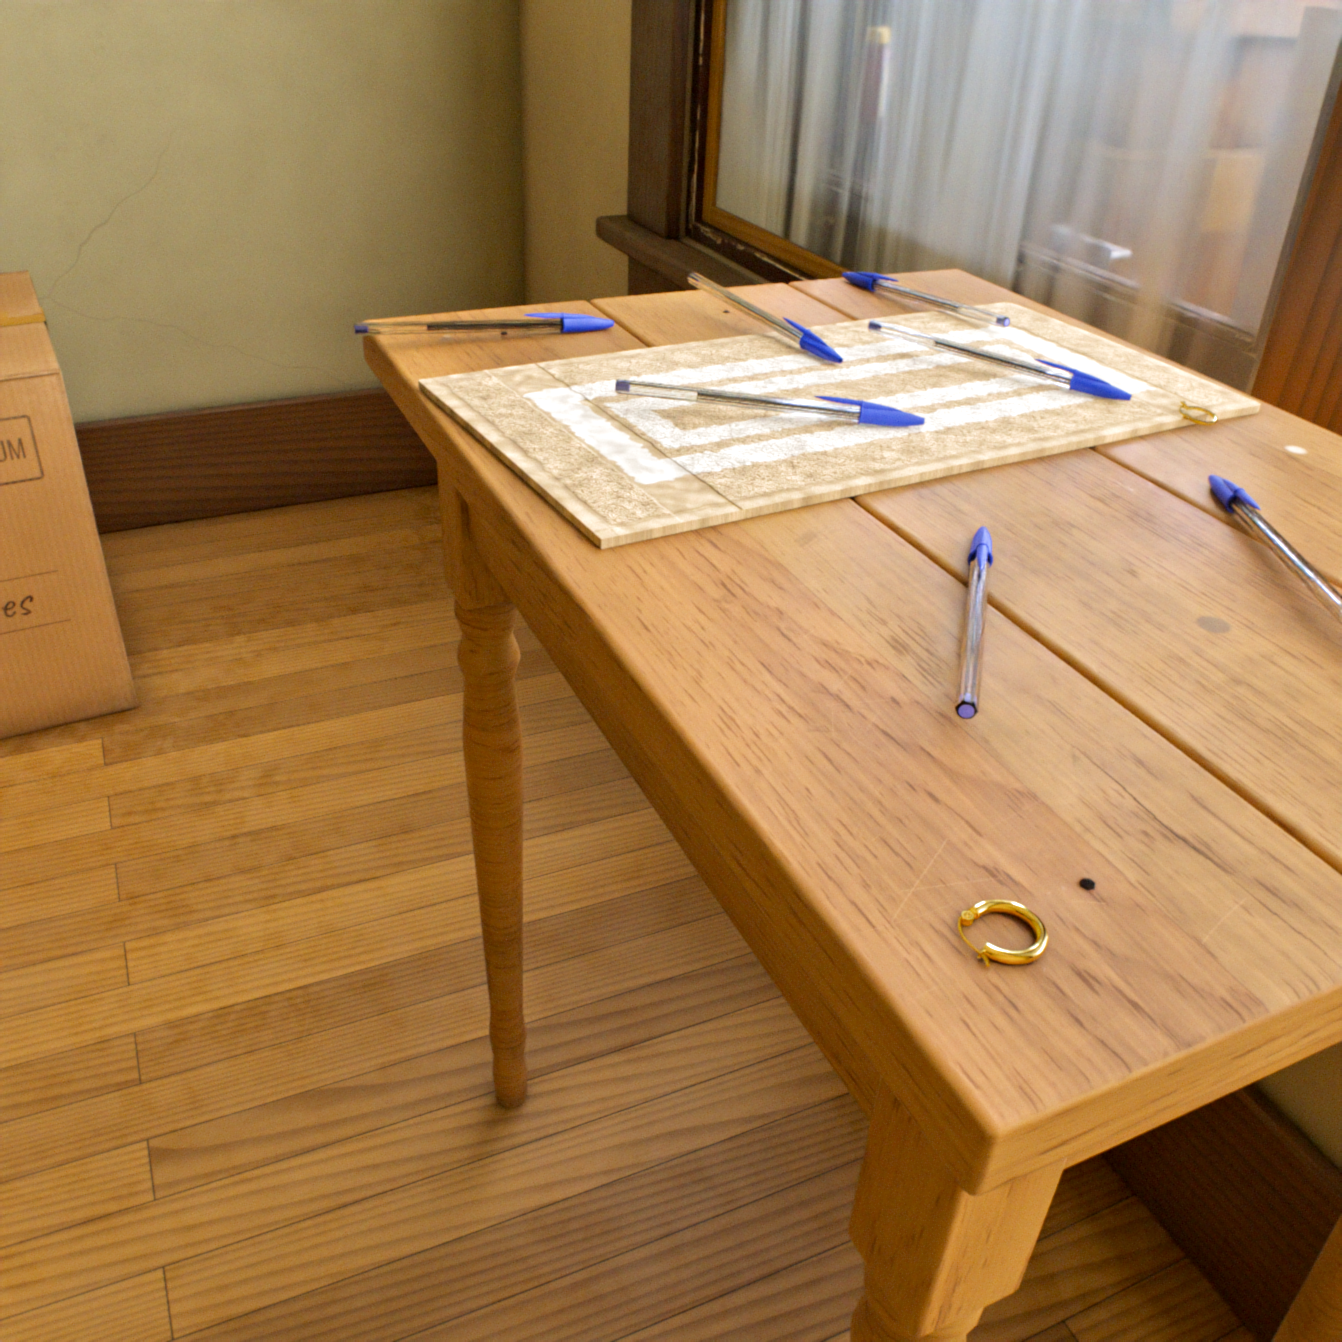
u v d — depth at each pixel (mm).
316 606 1616
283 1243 855
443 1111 956
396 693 1450
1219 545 460
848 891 290
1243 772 337
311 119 1619
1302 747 348
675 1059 1009
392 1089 972
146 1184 888
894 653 384
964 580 430
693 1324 818
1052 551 449
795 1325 820
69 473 1235
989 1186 245
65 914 1119
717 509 459
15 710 1331
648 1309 826
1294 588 433
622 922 1142
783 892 300
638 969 1093
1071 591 424
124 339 1662
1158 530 469
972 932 280
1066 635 397
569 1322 816
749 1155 933
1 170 1496
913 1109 260
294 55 1570
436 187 1734
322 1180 899
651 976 1087
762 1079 995
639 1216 886
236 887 1160
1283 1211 772
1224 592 428
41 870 1167
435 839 1231
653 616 397
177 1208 873
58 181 1530
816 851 302
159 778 1295
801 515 467
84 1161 902
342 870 1187
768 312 696
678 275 1251
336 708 1419
